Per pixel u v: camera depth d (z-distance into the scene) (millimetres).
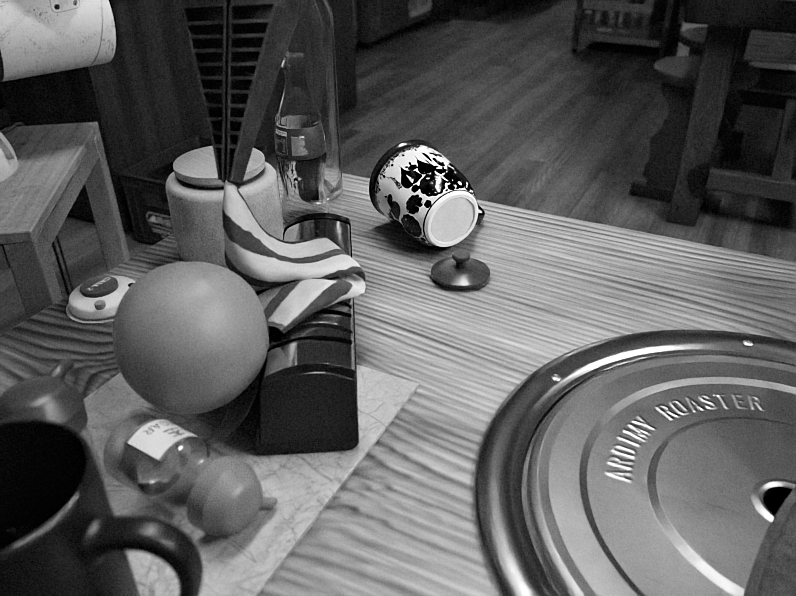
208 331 422
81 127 1262
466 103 3486
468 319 615
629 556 406
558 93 3610
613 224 2367
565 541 413
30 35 1011
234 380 440
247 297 448
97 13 1056
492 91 3650
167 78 2332
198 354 420
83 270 2143
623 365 550
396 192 698
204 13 471
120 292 630
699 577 394
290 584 396
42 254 957
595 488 449
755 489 443
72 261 2190
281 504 441
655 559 404
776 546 402
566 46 4442
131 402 523
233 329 432
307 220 635
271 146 2918
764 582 383
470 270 663
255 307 453
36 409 362
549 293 650
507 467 461
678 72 2299
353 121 3275
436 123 3240
